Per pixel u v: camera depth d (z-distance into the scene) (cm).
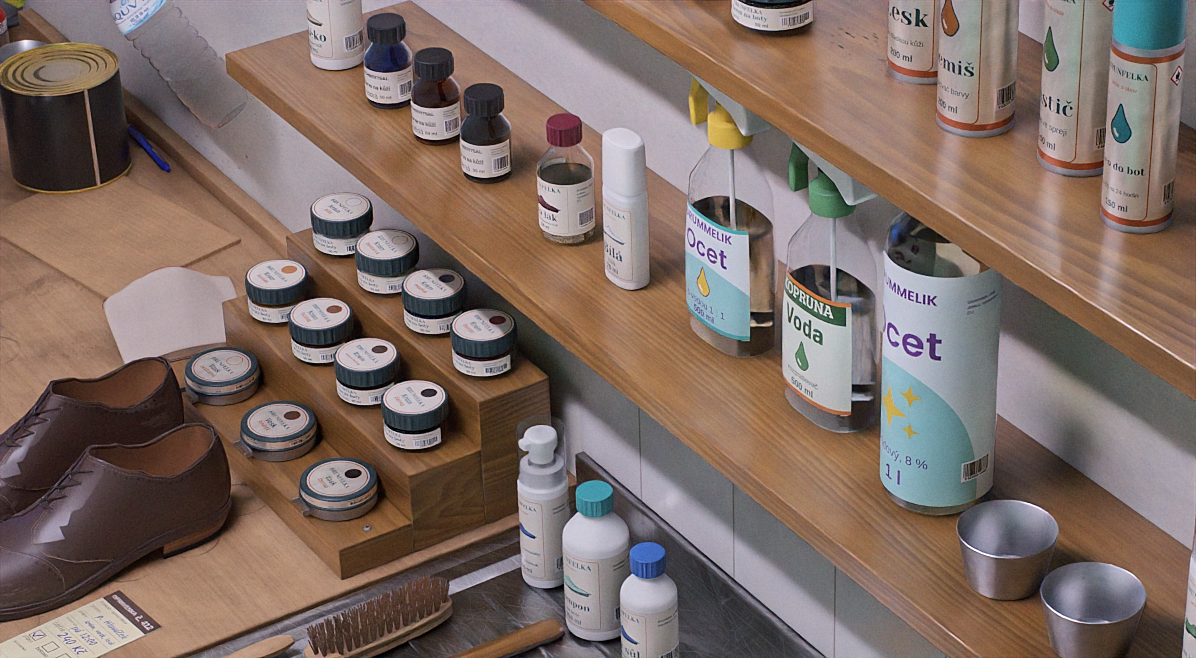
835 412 229.0
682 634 278.8
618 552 274.5
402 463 288.3
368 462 293.8
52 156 349.3
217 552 291.9
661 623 269.6
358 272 304.4
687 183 262.2
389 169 267.5
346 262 310.1
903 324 213.6
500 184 264.7
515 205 261.5
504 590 286.3
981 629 209.6
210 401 307.0
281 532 294.4
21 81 349.3
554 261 253.3
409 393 290.3
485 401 287.8
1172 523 218.1
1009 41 199.2
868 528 220.0
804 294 226.6
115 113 351.4
